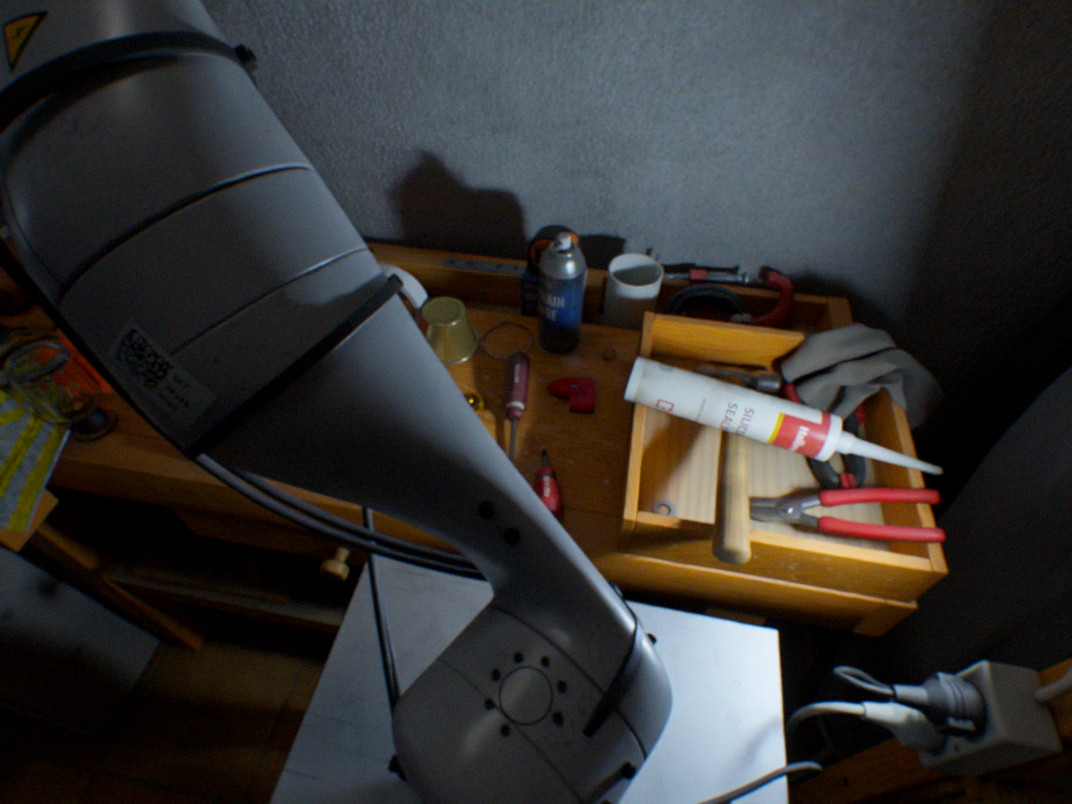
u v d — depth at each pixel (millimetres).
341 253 188
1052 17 617
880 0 633
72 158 154
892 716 471
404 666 537
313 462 189
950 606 812
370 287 195
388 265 771
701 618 565
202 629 1384
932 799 547
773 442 614
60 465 716
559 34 715
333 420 182
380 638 306
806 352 716
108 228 157
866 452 604
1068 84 657
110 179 155
